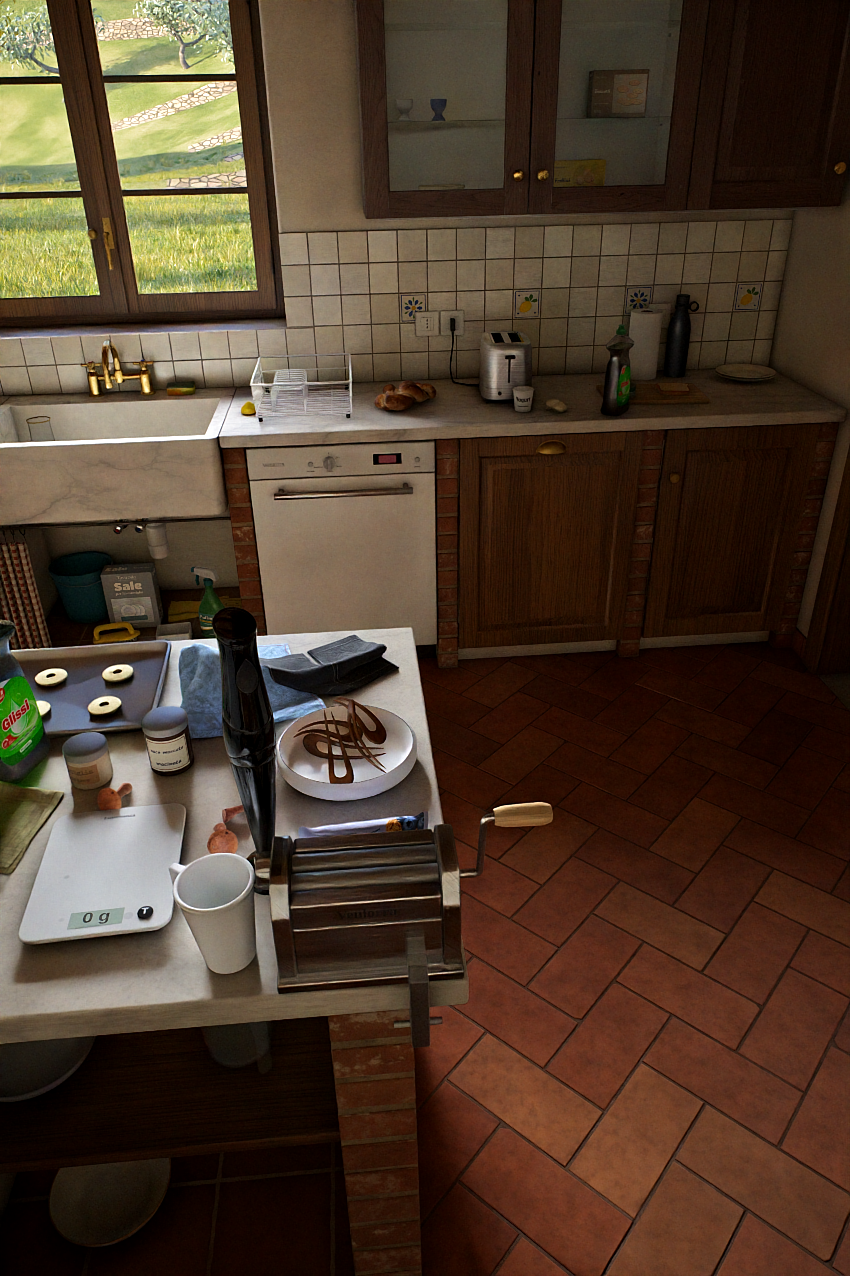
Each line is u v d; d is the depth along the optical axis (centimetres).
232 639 91.8
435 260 312.0
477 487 290.9
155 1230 150.3
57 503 277.8
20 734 126.2
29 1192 156.1
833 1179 165.5
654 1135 173.3
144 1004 94.5
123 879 108.0
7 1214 153.0
